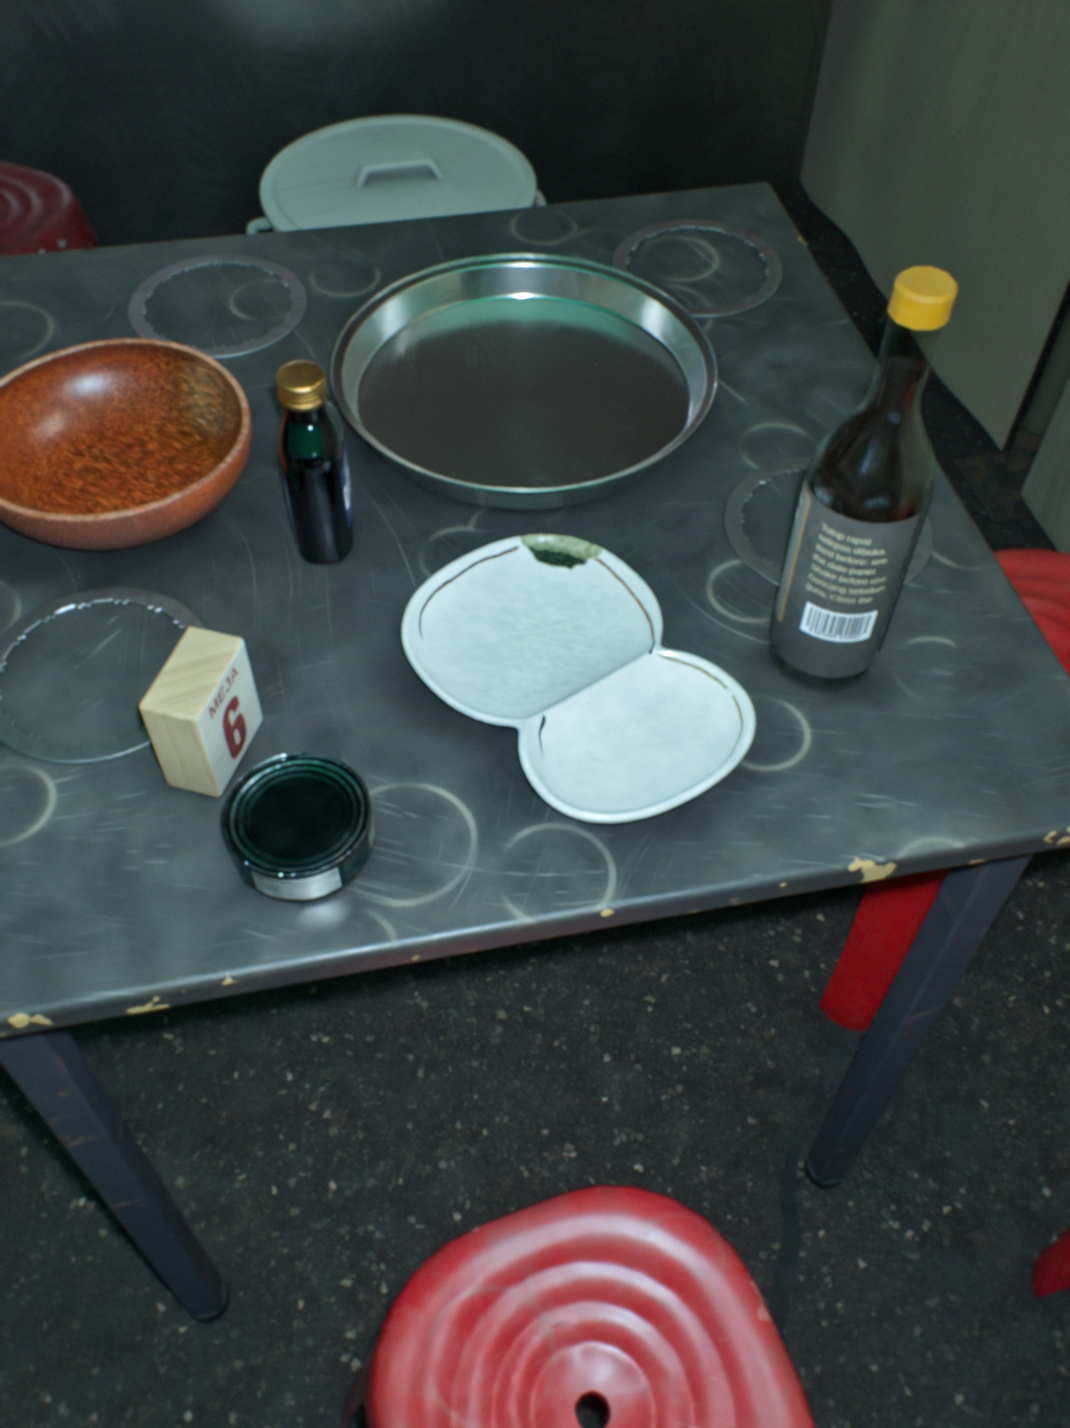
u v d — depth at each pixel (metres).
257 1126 1.404
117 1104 1.419
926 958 0.987
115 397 0.982
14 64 1.901
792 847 0.761
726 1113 1.419
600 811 0.748
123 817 0.769
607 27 2.062
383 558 0.909
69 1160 1.380
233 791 0.743
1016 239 1.932
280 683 0.836
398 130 1.905
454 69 2.054
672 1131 1.406
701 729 0.799
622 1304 0.875
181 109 2.002
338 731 0.812
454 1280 0.883
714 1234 0.905
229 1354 1.264
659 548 0.919
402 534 0.925
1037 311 1.927
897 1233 1.342
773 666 0.850
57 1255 1.320
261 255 1.146
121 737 0.807
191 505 0.872
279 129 2.060
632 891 0.741
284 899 0.729
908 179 2.190
